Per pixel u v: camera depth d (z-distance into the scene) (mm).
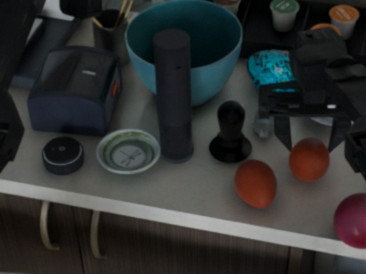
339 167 1228
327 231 1140
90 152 1263
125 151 1251
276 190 1157
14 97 1360
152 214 1192
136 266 1341
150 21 1342
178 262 1304
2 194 1298
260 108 1134
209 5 1335
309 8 1481
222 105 1195
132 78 1389
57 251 1369
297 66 984
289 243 1158
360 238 1071
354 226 1069
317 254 2025
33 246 1377
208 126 1299
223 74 1253
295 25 1480
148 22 1340
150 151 1246
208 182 1212
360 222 1066
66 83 1259
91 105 1240
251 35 1462
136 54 1325
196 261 1290
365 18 1468
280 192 1195
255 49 1399
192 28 1368
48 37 1427
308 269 1634
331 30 1038
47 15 1464
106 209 1211
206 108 1330
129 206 1192
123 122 1310
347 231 1075
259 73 1317
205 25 1359
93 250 1287
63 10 972
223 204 1180
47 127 1287
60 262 1390
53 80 1268
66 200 1221
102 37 1363
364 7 1477
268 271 1261
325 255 2020
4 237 1381
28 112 1332
